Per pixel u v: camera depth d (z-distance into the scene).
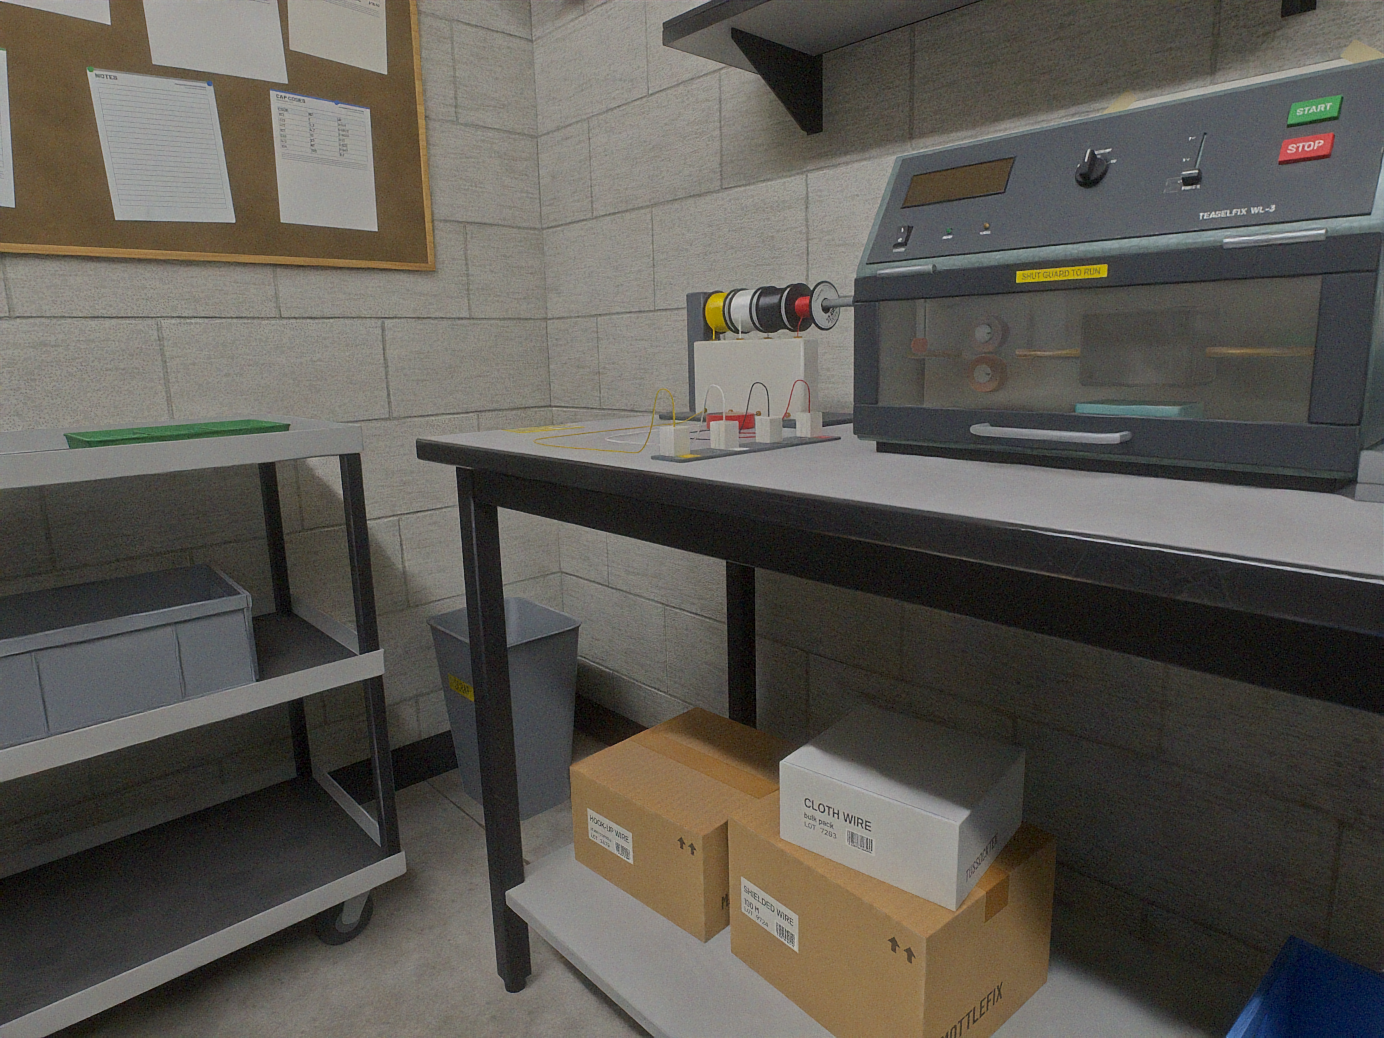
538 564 2.029
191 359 1.465
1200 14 0.928
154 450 1.022
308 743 1.621
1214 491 0.589
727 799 1.145
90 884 1.303
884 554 0.630
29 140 1.266
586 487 0.826
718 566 1.650
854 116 1.277
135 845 1.408
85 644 1.078
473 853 1.598
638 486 0.765
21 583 1.333
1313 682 0.438
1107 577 0.466
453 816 1.728
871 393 0.817
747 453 0.855
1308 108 0.575
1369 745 0.910
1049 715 1.183
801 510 0.625
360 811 1.451
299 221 1.550
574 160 1.803
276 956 1.327
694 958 1.063
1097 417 0.662
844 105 1.287
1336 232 0.540
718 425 0.862
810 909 0.938
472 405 1.857
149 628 1.125
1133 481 0.638
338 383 1.648
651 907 1.158
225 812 1.508
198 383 1.477
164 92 1.379
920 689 1.340
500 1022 1.188
